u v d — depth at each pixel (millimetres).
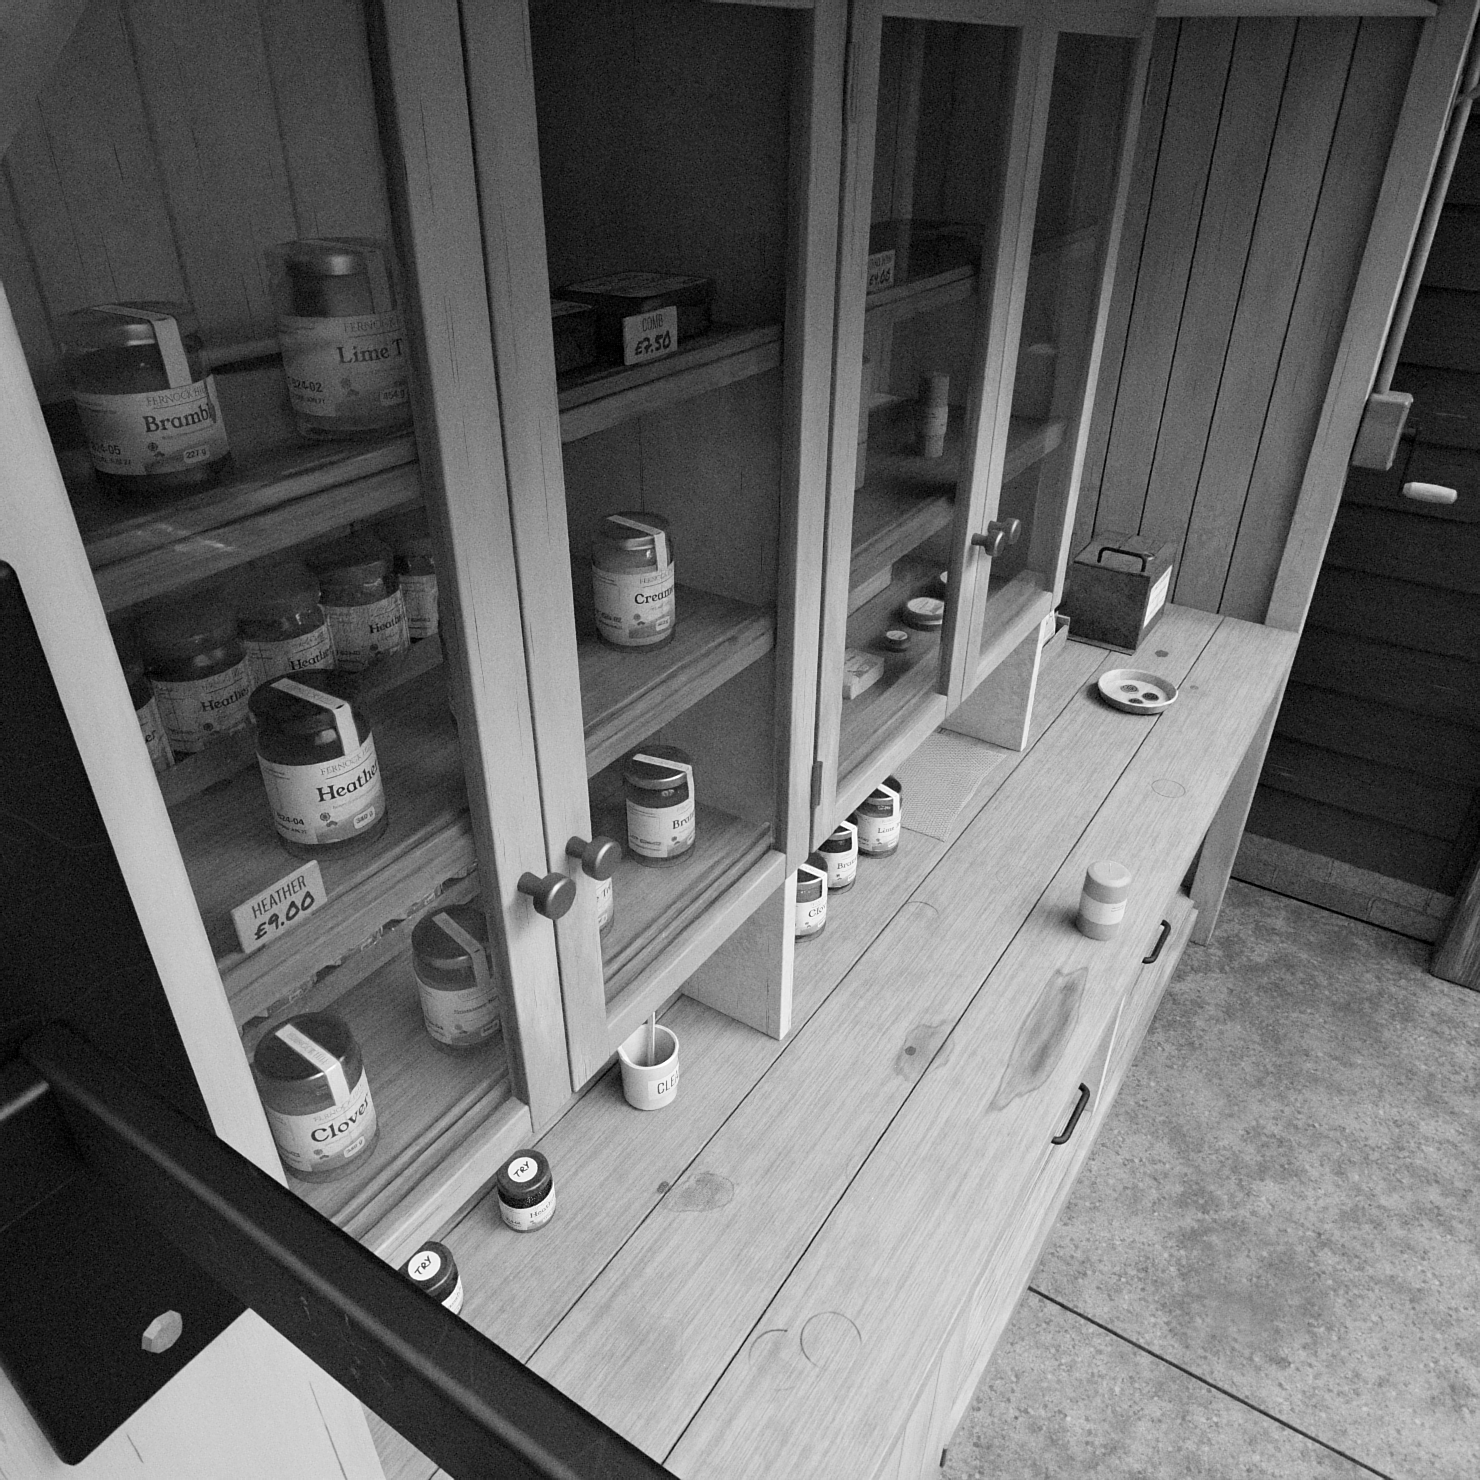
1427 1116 2262
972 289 1149
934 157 1518
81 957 168
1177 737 1903
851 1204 1120
